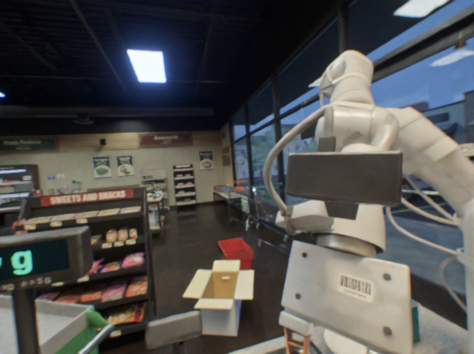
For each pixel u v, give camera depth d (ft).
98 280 5.551
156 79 14.996
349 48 6.990
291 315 0.689
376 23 8.838
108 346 5.030
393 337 0.550
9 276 0.806
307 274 0.723
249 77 15.162
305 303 0.682
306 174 0.461
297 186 0.468
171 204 24.699
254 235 12.426
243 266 7.367
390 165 0.378
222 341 4.914
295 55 9.859
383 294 0.603
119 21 12.052
